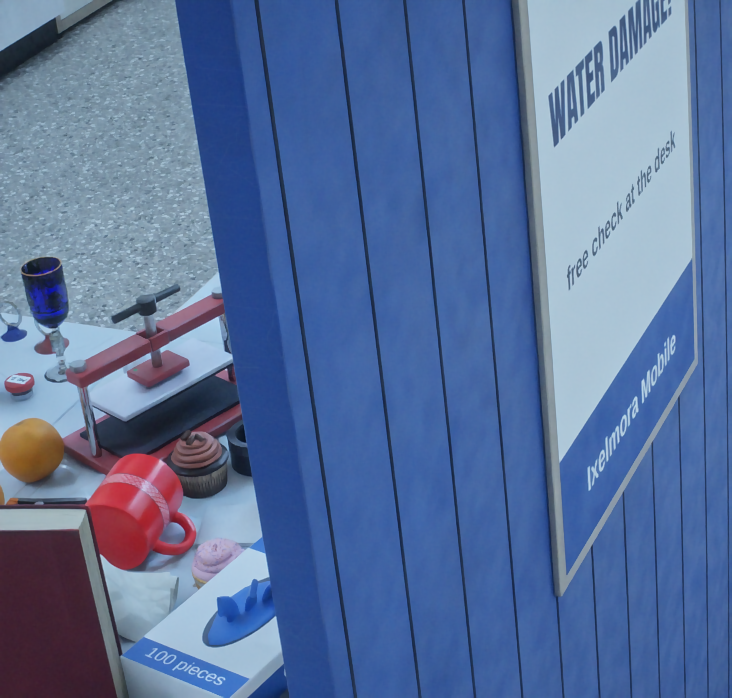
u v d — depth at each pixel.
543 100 1.516
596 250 1.692
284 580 1.268
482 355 1.484
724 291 2.185
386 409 1.323
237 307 1.164
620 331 1.791
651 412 1.928
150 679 1.570
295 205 1.156
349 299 1.245
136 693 1.595
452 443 1.448
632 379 1.849
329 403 1.237
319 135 1.174
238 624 1.600
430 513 1.424
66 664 1.554
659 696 2.148
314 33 1.150
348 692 1.324
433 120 1.336
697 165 2.007
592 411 1.741
